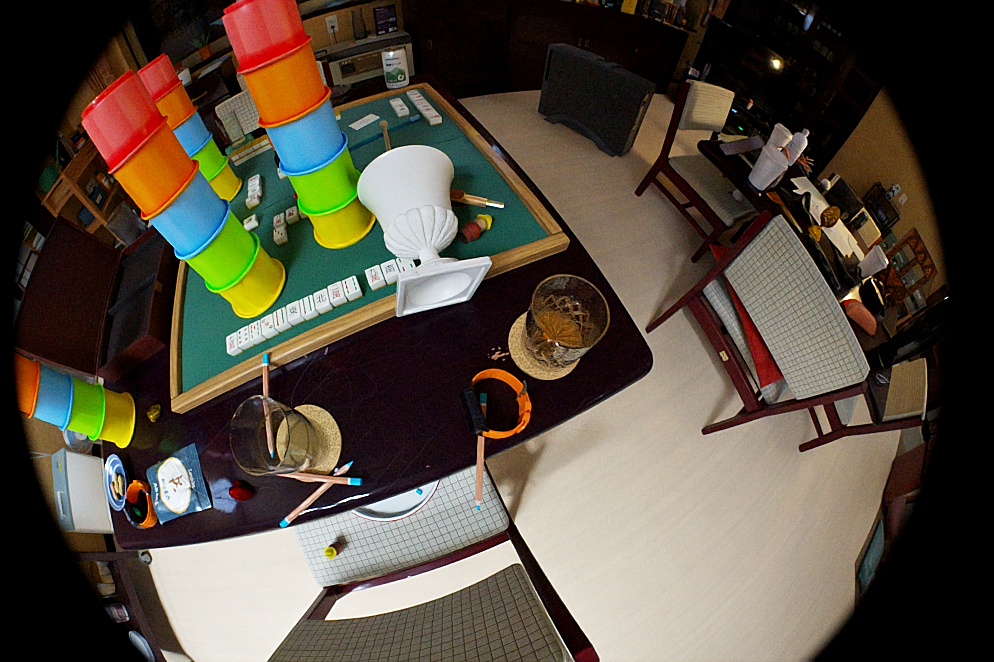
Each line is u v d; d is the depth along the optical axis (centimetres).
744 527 70.2
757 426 86.5
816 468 75.8
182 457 26.6
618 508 77.2
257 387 32.6
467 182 46.4
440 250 35.5
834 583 44.7
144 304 33.9
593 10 125.9
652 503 77.3
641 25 139.5
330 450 29.9
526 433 32.2
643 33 146.7
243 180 48.7
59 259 18.9
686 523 73.5
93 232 74.4
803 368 44.2
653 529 73.6
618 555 70.7
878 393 32.7
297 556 66.6
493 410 33.0
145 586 43.3
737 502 74.7
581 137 153.7
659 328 102.9
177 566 54.1
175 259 40.4
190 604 47.8
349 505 28.2
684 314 105.9
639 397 92.0
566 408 33.3
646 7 132.0
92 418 18.9
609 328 37.5
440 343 36.1
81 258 25.3
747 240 50.7
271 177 48.3
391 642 24.4
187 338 33.6
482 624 25.0
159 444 27.4
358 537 46.9
